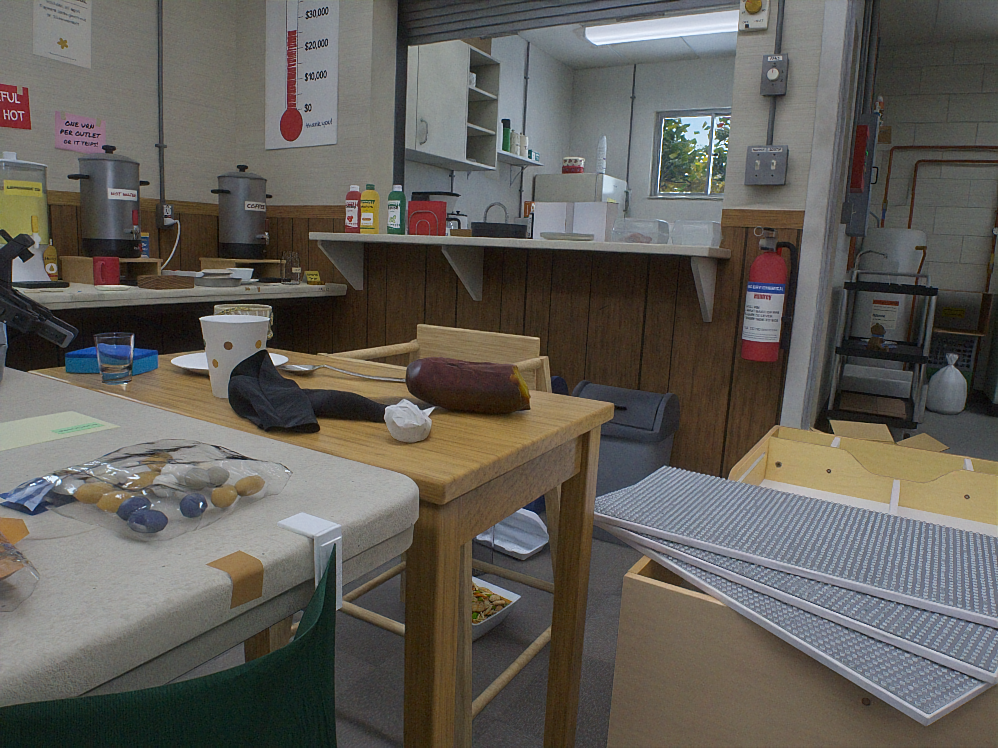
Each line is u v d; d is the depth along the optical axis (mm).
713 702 745
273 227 3079
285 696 355
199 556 343
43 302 1799
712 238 2441
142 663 288
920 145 4797
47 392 678
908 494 1320
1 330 695
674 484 1006
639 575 787
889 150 4905
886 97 4864
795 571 745
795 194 1958
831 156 1885
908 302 4618
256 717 292
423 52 3734
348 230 2639
